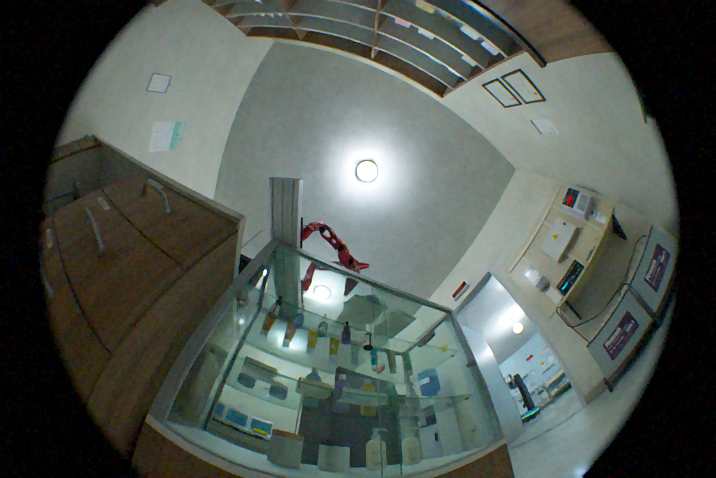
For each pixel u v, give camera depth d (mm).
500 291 3053
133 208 188
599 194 668
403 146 2008
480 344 2302
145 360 104
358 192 2273
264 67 1456
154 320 140
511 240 1844
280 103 1735
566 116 496
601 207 645
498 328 3660
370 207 2358
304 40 970
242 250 2653
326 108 1801
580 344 570
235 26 610
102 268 78
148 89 365
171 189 318
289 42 1277
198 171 1643
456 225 2448
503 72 639
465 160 2037
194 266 240
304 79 1604
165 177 322
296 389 362
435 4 286
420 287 2935
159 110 624
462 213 2366
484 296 3088
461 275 2537
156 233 204
